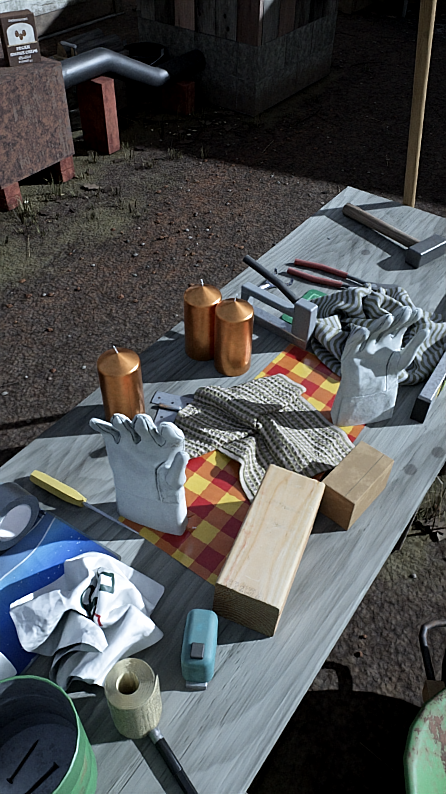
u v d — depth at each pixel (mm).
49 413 2151
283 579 804
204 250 2874
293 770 1410
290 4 3732
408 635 1632
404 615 1670
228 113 3963
